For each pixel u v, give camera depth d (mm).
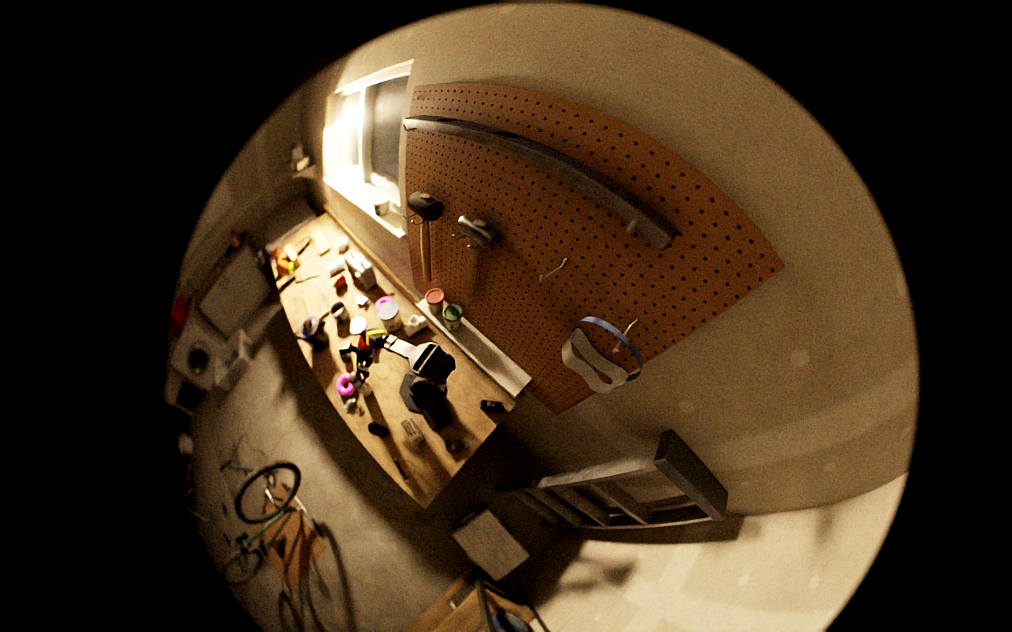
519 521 1668
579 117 187
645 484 936
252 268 888
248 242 679
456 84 167
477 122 247
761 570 342
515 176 323
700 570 573
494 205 399
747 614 240
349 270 944
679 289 316
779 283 202
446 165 361
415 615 1037
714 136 121
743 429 414
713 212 198
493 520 1333
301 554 824
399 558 1235
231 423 804
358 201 680
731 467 513
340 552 1039
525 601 1176
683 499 699
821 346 185
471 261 508
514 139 218
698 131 129
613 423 755
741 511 600
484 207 415
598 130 194
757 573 347
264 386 1163
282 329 1396
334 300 924
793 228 133
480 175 352
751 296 251
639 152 195
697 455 585
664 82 85
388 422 858
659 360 468
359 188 713
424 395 878
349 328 909
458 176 375
